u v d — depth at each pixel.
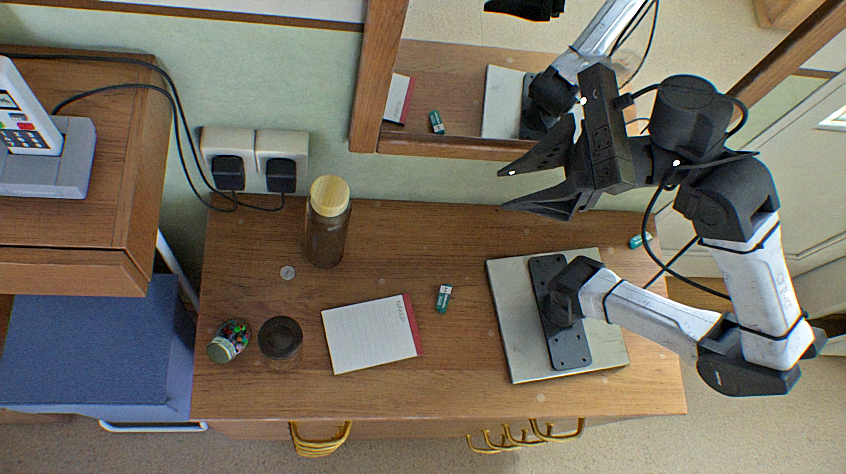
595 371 1.077
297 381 0.985
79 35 0.689
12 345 1.068
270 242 1.056
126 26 0.679
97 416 1.375
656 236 1.192
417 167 1.010
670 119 0.612
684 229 1.722
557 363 1.047
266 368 0.983
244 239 1.050
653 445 1.874
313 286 1.042
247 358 0.984
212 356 0.937
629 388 1.077
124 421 1.517
